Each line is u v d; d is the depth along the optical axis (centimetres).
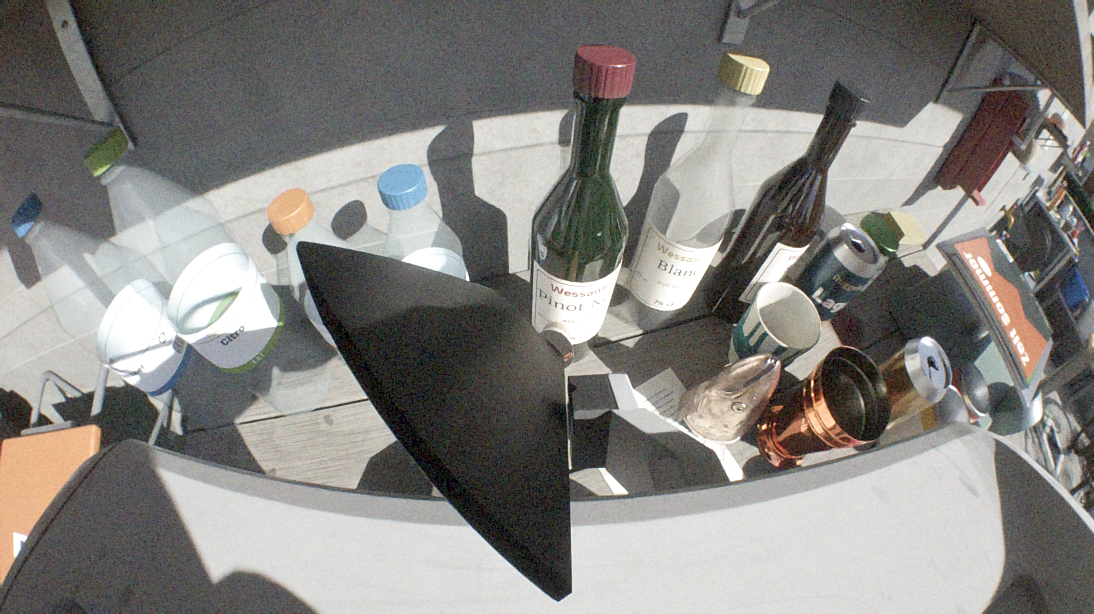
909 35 27.6
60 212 16.7
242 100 20.8
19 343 21.0
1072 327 128.9
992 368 35.5
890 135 43.9
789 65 31.3
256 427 34.7
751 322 35.2
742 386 30.1
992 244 35.4
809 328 35.0
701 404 34.6
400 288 6.2
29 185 12.4
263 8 16.3
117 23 10.4
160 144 19.6
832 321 45.9
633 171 39.6
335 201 31.8
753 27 27.1
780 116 37.2
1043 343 25.2
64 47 7.9
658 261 34.5
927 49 29.3
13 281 15.9
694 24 26.4
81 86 11.2
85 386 34.7
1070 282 119.3
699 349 42.9
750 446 36.7
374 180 31.5
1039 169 87.9
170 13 12.7
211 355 23.5
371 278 5.4
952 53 29.5
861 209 60.9
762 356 28.6
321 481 32.6
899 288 50.6
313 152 27.1
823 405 26.2
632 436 7.7
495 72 26.8
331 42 20.5
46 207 15.1
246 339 24.8
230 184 25.8
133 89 14.9
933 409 27.9
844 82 22.3
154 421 49.9
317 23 19.0
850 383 30.8
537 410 7.1
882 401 26.9
